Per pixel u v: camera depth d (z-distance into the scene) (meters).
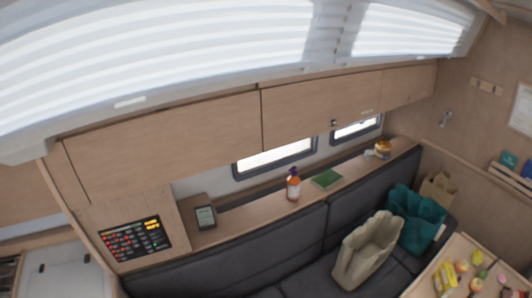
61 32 0.289
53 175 0.558
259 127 0.835
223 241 1.029
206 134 0.753
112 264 0.801
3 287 0.619
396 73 1.100
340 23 0.534
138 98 0.450
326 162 1.710
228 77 0.519
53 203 0.777
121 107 0.436
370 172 1.398
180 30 0.403
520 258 0.799
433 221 1.192
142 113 0.664
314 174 1.592
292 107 0.866
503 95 0.913
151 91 0.459
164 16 0.369
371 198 1.400
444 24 0.704
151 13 0.351
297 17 0.484
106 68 0.382
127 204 0.736
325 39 0.561
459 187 1.344
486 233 1.114
